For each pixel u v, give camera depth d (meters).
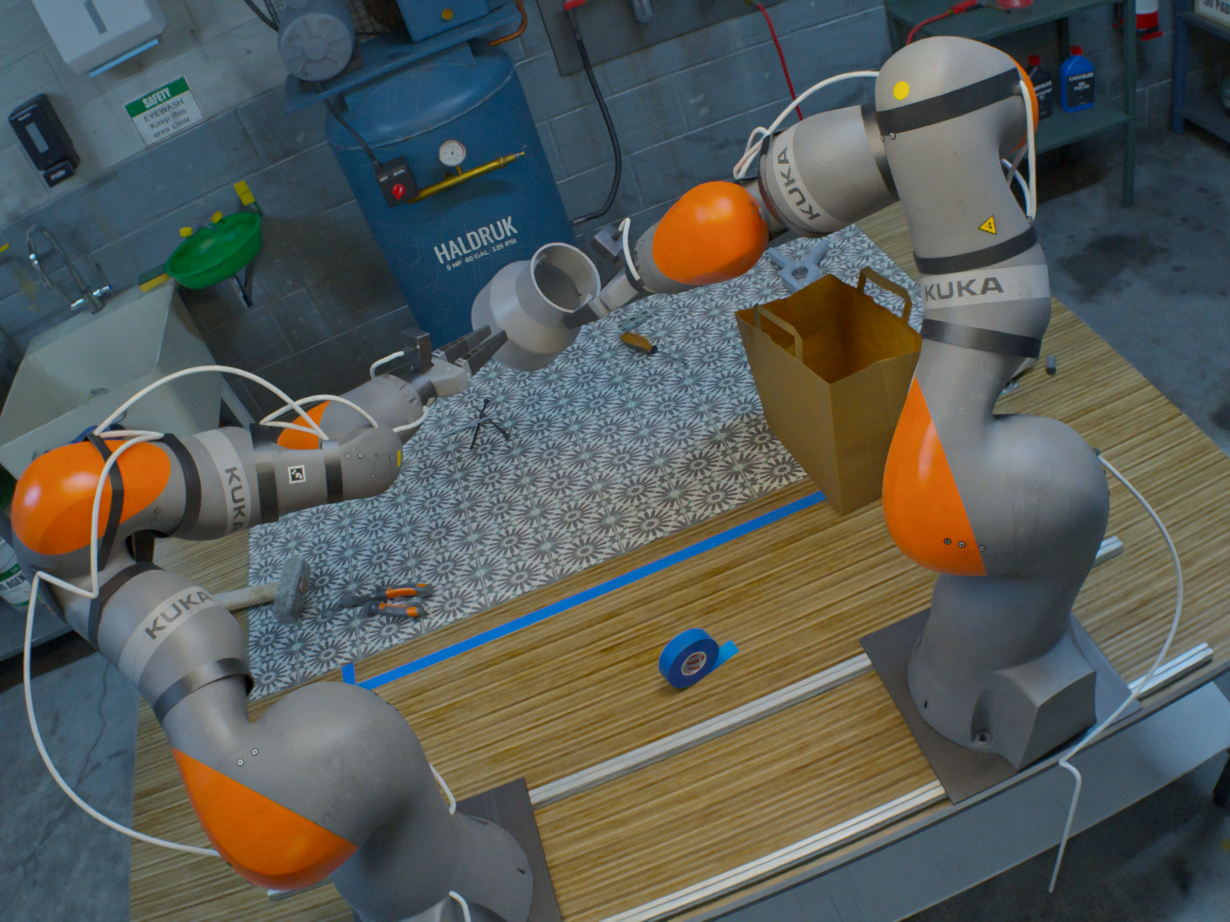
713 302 2.048
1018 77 0.909
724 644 1.437
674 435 1.788
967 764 1.169
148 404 2.351
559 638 1.528
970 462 0.941
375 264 2.944
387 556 1.765
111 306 2.678
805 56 2.889
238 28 2.383
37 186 2.457
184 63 2.391
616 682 1.440
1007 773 1.144
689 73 2.831
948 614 1.114
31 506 0.960
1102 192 3.205
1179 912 1.578
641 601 1.537
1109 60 3.164
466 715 1.468
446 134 2.188
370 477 1.262
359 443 1.244
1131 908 1.617
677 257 1.249
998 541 0.939
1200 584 1.268
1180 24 3.039
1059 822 1.571
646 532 1.637
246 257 2.464
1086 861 1.712
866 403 1.419
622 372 1.961
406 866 1.036
